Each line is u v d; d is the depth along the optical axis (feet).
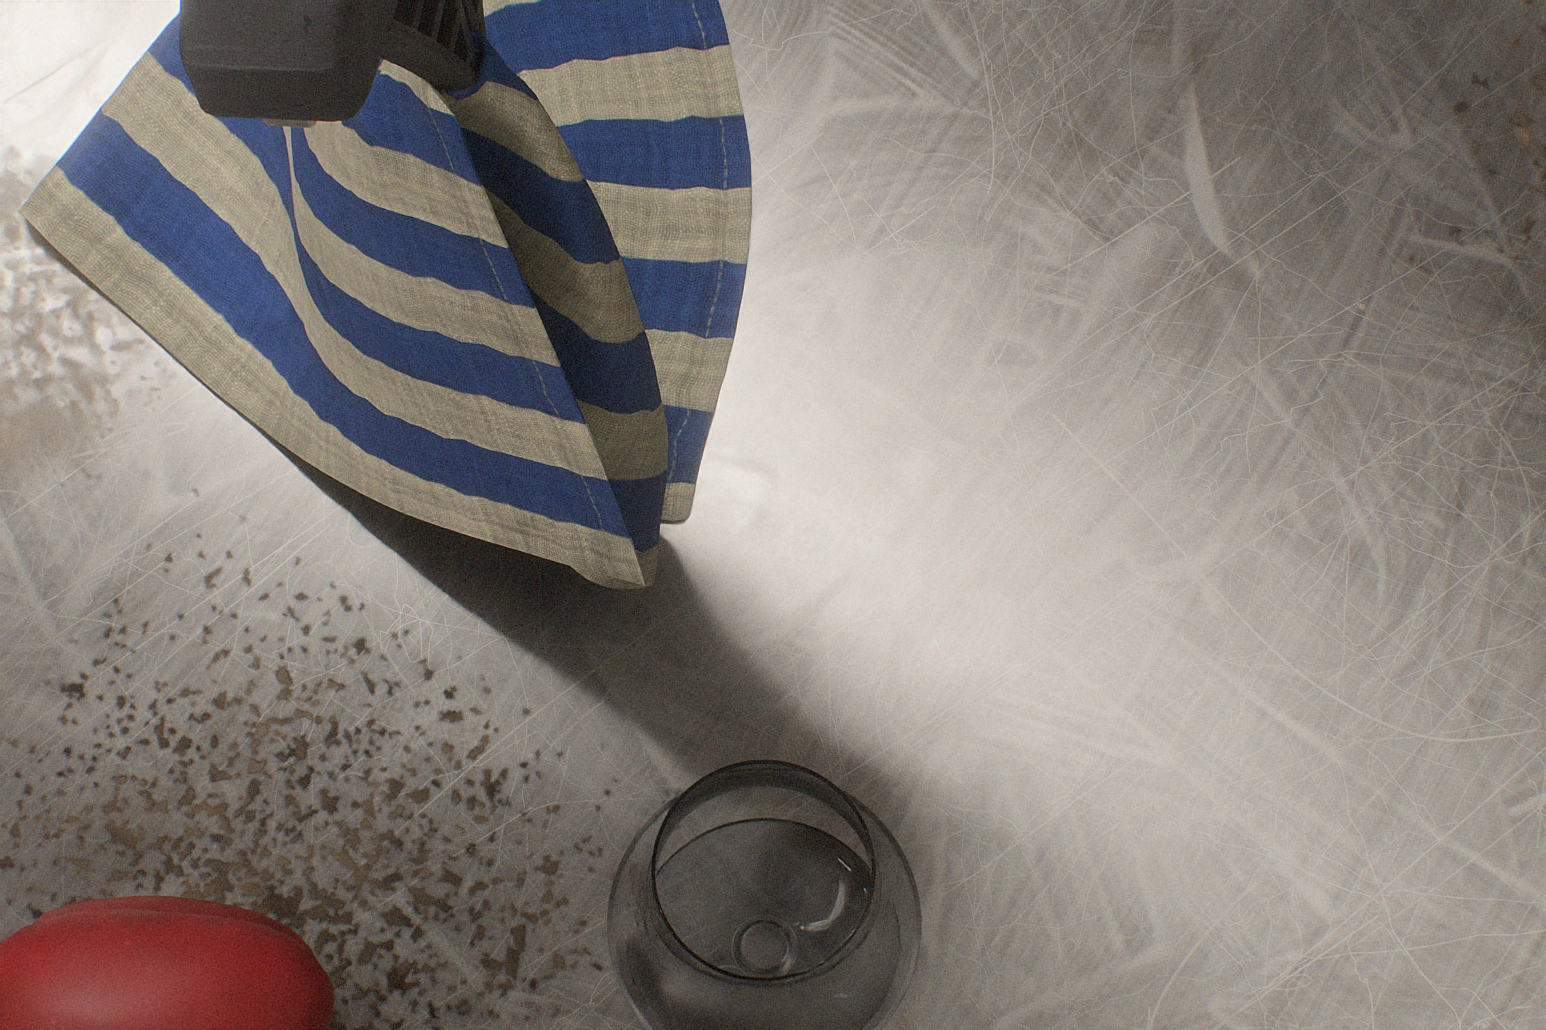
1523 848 2.772
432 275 2.463
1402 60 2.986
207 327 2.903
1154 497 2.865
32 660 2.829
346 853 2.775
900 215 2.943
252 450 2.883
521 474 2.629
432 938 2.757
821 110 2.973
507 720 2.811
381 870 2.774
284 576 2.850
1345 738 2.802
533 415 2.550
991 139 2.964
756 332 2.912
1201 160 2.957
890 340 2.909
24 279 2.932
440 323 2.514
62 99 2.983
